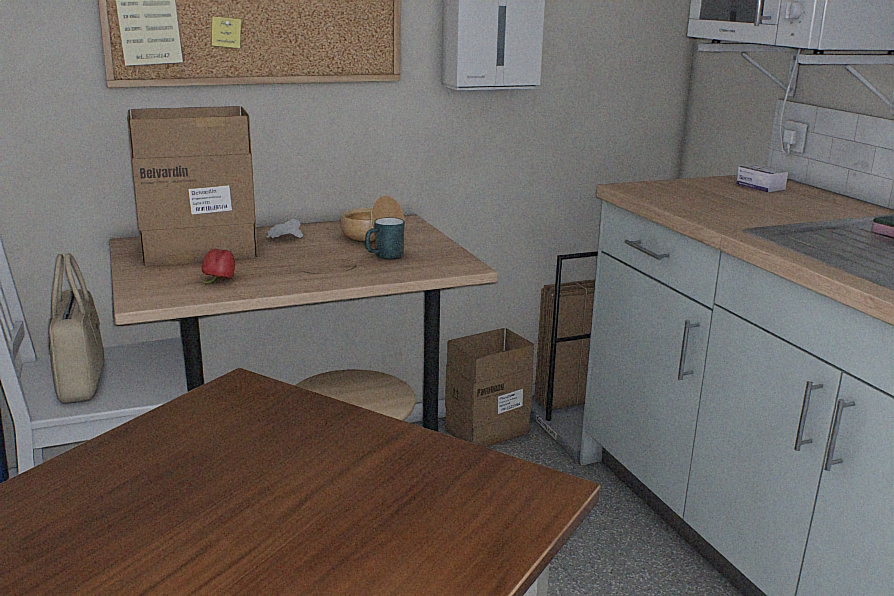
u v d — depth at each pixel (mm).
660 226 2165
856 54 2031
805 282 1693
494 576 996
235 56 2317
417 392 2912
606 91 2798
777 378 1828
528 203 2828
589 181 2889
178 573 987
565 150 2814
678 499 2222
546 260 2930
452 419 2838
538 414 2939
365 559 1021
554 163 2815
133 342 2486
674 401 2192
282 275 2090
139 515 1093
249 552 1028
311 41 2380
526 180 2797
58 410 2011
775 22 2015
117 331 2458
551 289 2859
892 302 1512
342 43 2414
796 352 1766
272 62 2359
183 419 1338
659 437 2274
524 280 2924
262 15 2308
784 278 1776
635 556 2262
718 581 2169
